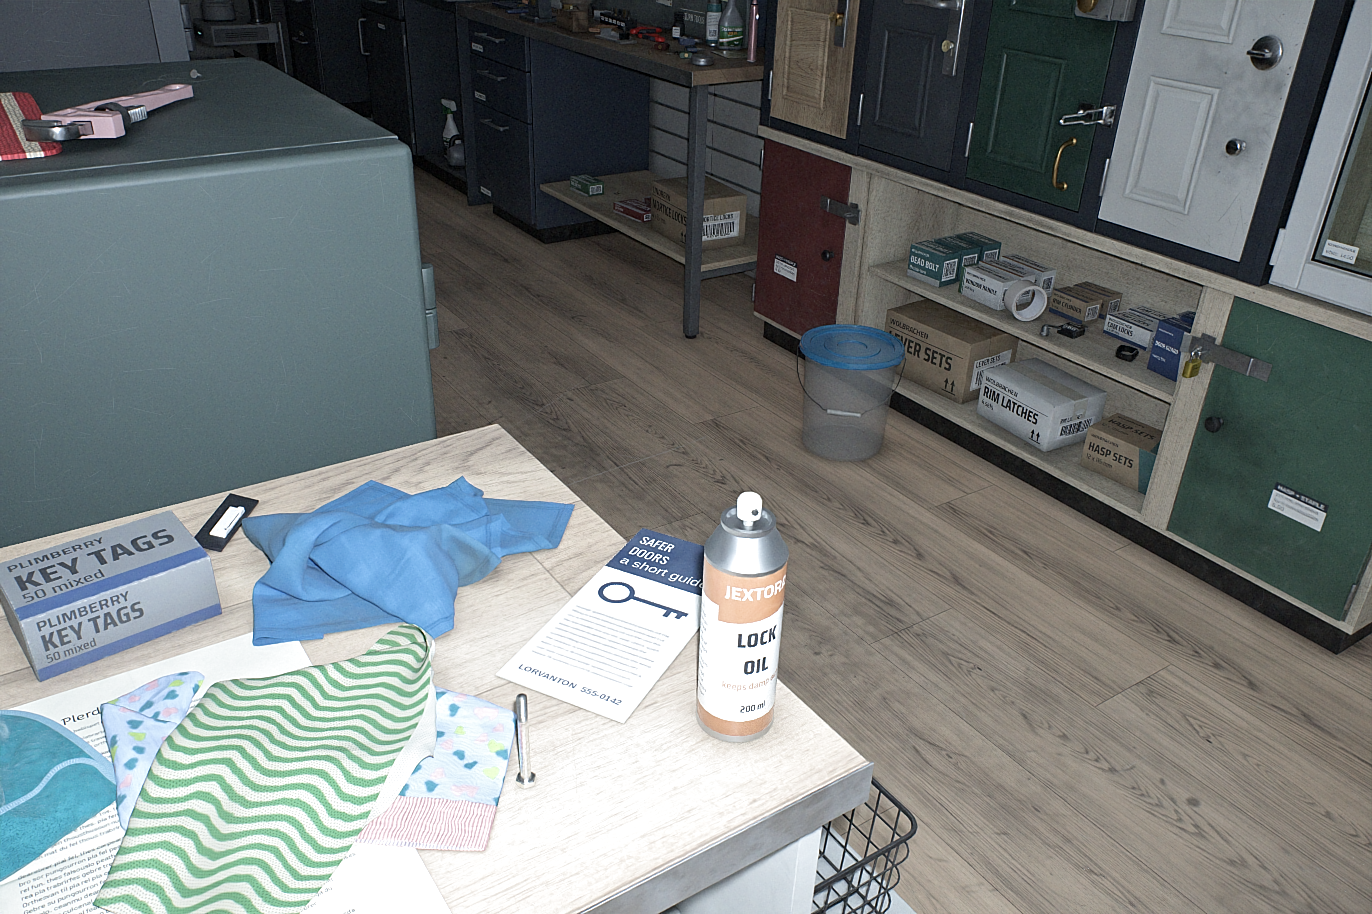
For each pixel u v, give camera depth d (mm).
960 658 2214
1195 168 2188
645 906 602
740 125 4020
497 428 1050
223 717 661
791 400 3247
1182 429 2371
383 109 5454
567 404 3178
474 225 4661
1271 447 2212
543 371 3375
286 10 4903
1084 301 2742
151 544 772
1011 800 1881
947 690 2127
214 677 725
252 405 1057
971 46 2581
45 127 947
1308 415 2132
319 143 1030
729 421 3113
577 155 4365
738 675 659
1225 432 2288
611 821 628
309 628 768
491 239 4501
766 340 3645
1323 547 2173
